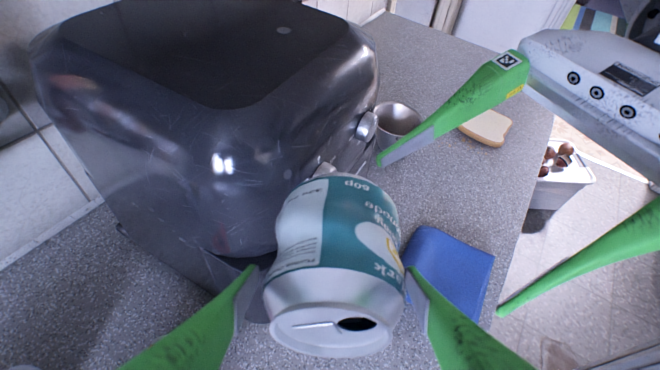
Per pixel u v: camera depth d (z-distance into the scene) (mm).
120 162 282
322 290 135
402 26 1059
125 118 248
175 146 236
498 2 1886
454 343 98
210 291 429
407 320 467
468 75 908
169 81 254
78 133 288
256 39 307
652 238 142
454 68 924
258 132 242
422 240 527
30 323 417
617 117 181
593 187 1995
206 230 288
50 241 488
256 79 267
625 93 173
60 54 273
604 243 145
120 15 311
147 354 84
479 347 90
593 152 2211
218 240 297
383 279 142
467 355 90
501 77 205
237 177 244
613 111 182
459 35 2108
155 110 244
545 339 1380
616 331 1434
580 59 191
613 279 1599
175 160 242
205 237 300
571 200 1907
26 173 431
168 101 245
